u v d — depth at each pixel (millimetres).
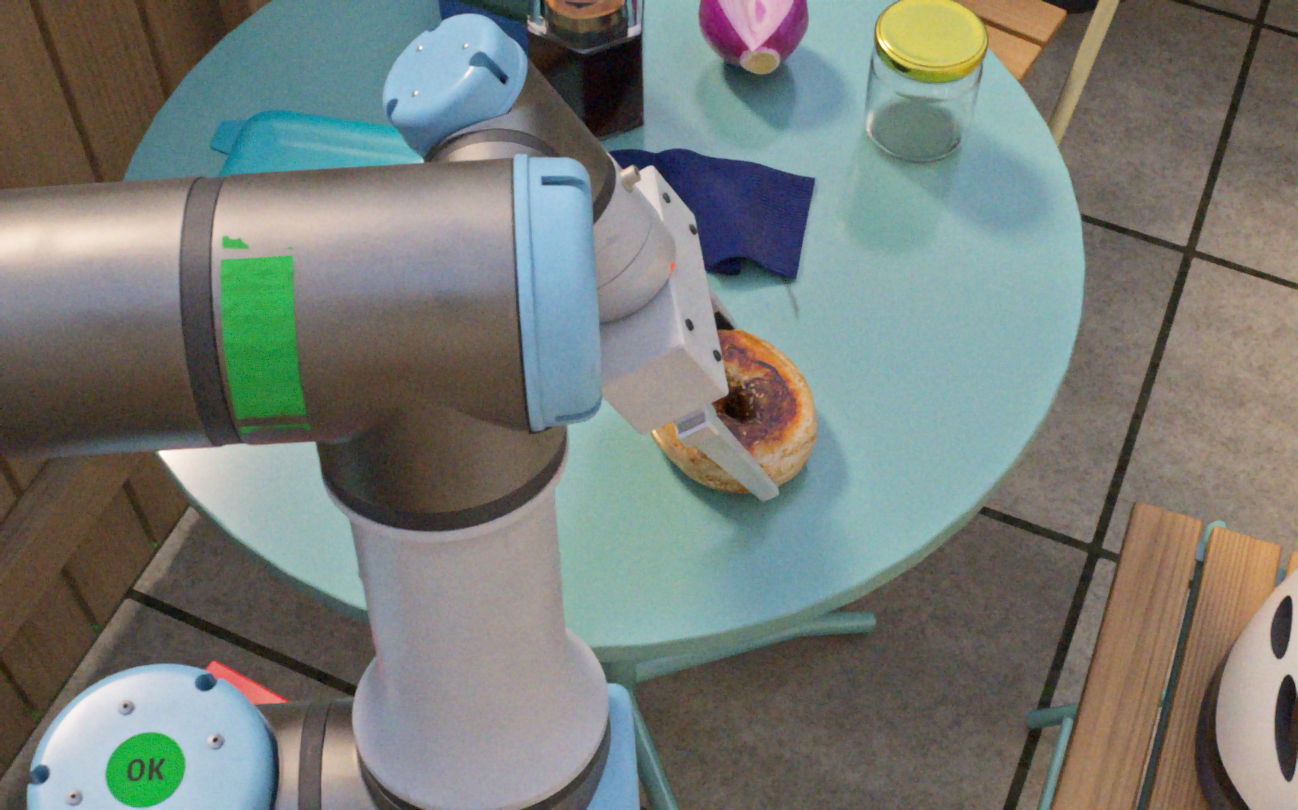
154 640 1625
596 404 450
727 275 967
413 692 525
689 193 981
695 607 838
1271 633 1031
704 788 1538
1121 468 1753
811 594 843
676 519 869
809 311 952
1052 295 961
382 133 949
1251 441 1774
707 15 1032
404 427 435
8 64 1195
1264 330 1866
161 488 1622
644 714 1583
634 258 754
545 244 420
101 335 413
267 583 1665
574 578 848
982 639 1632
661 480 883
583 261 421
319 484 881
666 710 1585
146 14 1341
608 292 759
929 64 951
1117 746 1078
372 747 553
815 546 860
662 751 1560
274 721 595
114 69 1323
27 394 417
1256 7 2199
